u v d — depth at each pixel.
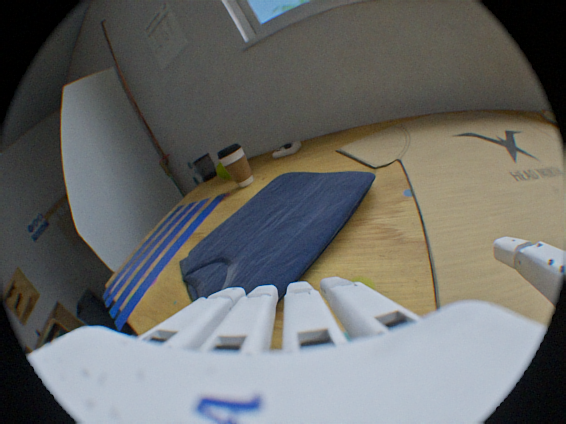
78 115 0.470
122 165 0.720
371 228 0.196
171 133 0.825
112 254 0.644
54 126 0.975
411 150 0.280
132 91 0.707
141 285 0.303
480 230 0.113
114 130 0.665
